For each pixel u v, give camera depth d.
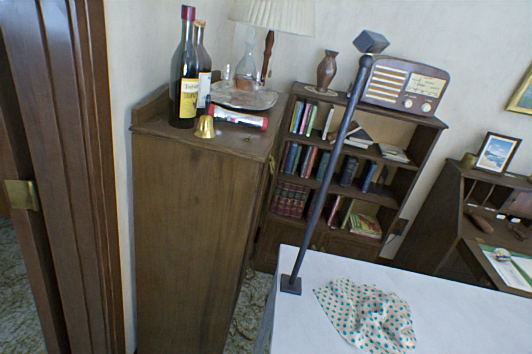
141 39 0.774
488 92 1.605
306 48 1.641
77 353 1.062
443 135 1.742
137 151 0.812
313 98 1.463
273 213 1.868
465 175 1.589
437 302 0.896
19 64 0.588
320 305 0.804
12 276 1.681
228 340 1.587
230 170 0.795
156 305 1.109
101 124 0.667
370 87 1.439
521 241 1.587
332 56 1.457
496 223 1.713
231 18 1.314
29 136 0.663
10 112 0.668
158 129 0.779
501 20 1.457
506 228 1.677
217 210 0.862
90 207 0.734
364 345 0.722
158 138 0.780
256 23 1.232
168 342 1.207
